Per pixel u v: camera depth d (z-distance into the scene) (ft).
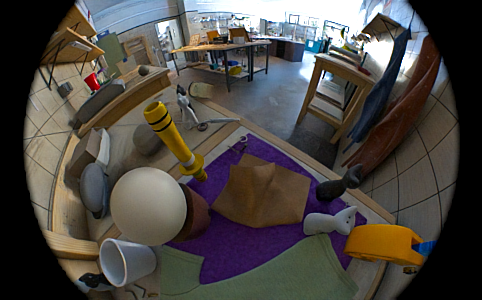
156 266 0.408
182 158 0.530
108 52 3.285
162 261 0.430
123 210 0.213
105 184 0.685
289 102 5.837
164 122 0.362
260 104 5.729
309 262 0.418
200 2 8.952
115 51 3.645
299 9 16.033
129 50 7.374
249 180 0.579
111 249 0.270
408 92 0.473
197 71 10.009
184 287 0.338
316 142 4.146
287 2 12.869
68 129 0.682
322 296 0.238
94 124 1.160
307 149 3.970
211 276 0.411
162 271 0.387
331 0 6.243
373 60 2.310
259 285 0.367
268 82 7.431
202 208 0.540
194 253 0.497
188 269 0.419
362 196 0.628
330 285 0.274
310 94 3.567
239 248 0.527
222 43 5.560
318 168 0.836
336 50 3.658
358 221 0.507
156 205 0.279
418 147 0.418
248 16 15.479
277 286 0.352
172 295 0.286
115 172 0.835
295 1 11.405
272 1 13.626
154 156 0.958
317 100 4.166
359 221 0.504
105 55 3.226
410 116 0.497
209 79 8.234
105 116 1.311
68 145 0.590
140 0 4.109
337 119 3.524
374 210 0.527
